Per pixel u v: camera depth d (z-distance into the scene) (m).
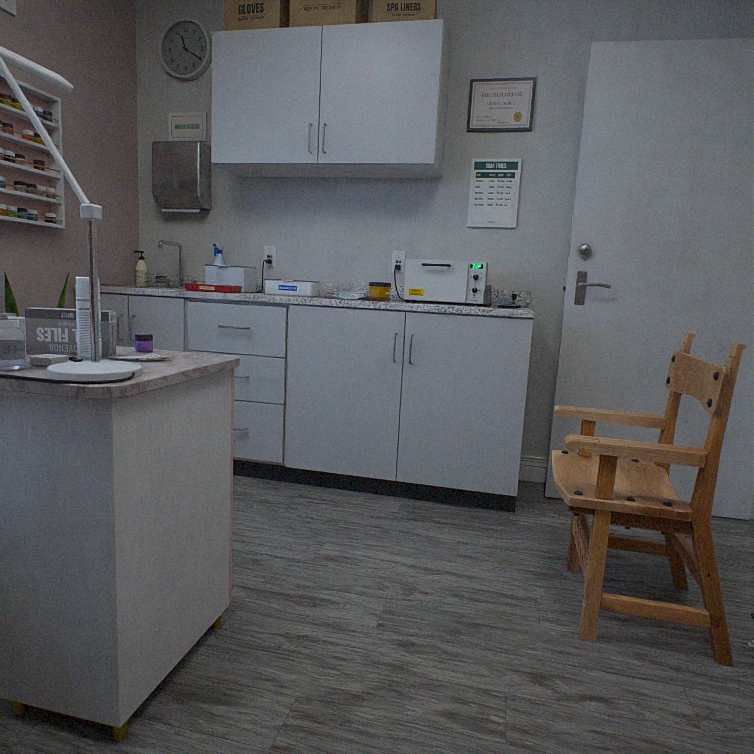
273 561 1.930
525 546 2.144
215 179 3.057
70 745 1.137
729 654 1.486
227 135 2.672
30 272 2.501
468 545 2.128
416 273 2.535
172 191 2.984
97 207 1.060
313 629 1.561
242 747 1.154
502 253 2.770
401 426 2.461
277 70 2.574
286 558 1.955
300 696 1.305
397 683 1.364
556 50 2.589
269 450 2.624
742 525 2.460
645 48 2.318
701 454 1.411
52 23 2.504
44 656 1.144
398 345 2.413
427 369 2.398
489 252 2.784
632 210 2.415
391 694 1.326
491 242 2.775
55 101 2.491
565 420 2.596
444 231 2.819
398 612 1.664
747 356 2.410
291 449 2.597
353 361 2.469
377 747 1.171
